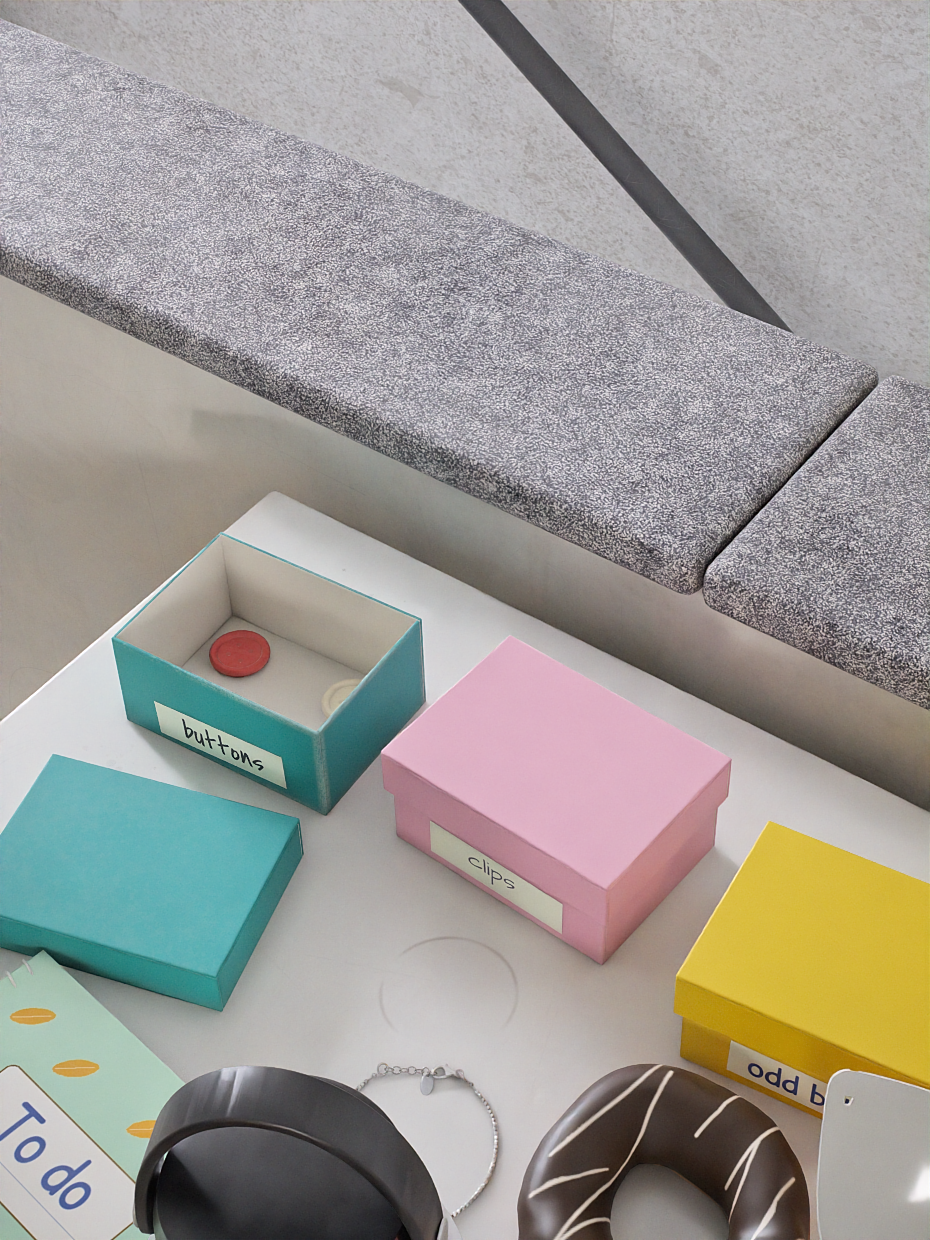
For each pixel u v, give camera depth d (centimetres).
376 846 92.0
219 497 117.3
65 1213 78.8
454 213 114.5
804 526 96.6
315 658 99.7
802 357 105.1
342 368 105.5
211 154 119.2
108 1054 83.6
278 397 106.3
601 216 243.4
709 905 89.3
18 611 140.0
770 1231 75.5
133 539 125.6
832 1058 78.6
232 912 86.7
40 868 88.6
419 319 108.1
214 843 89.3
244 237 113.5
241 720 92.1
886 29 206.1
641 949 87.9
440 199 115.5
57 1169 80.1
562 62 233.3
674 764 87.6
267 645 99.5
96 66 126.0
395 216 114.5
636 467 99.7
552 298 109.0
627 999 86.1
